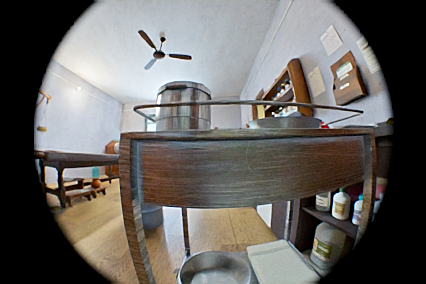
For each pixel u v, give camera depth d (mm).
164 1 1248
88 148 2957
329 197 486
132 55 2275
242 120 4505
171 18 1572
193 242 926
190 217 1435
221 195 191
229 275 362
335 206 415
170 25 1711
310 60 1018
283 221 757
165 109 229
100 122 3498
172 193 192
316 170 195
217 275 365
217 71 3204
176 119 224
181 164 198
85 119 2844
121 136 185
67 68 1974
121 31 1596
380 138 218
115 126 4313
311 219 594
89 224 861
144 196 190
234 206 189
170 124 224
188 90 236
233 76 3439
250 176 195
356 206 316
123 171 177
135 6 1216
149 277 152
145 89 3876
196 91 244
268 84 2168
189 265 382
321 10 659
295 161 198
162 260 660
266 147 202
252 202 189
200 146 202
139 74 3021
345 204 367
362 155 197
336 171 193
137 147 202
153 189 192
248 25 1755
